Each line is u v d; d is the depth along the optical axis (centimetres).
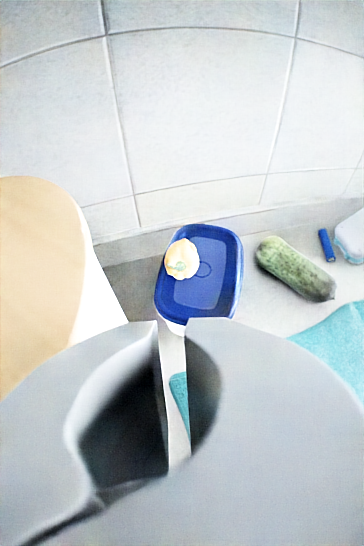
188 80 21.5
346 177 38.8
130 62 18.6
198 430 7.5
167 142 27.3
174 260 27.8
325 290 32.7
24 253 13.7
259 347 5.8
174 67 20.0
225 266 31.0
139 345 7.0
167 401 30.0
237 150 30.4
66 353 6.1
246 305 36.8
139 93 21.6
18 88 17.1
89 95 20.3
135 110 23.1
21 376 9.9
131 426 6.6
